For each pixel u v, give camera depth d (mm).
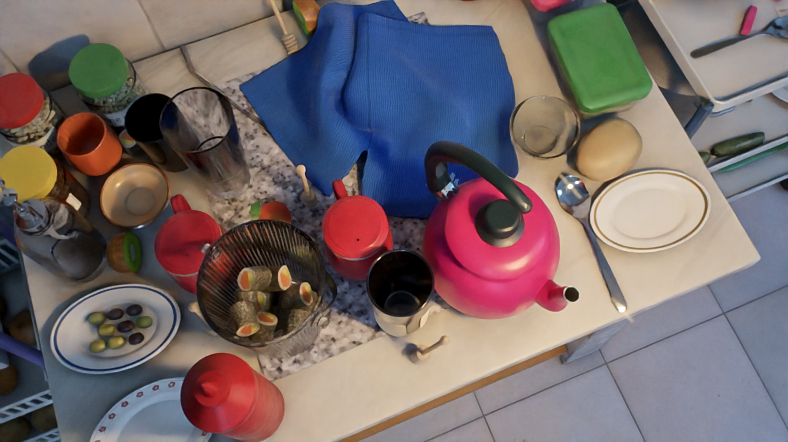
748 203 1884
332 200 1056
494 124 1091
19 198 935
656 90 1114
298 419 948
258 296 951
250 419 800
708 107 1102
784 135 1449
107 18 1055
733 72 1151
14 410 1394
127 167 1051
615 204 1041
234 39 1162
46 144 1040
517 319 990
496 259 865
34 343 1413
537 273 892
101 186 1073
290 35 1127
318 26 1127
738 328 1768
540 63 1136
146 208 1054
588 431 1688
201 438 928
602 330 1460
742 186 1742
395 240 1031
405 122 1095
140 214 1050
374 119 1097
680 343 1757
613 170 1016
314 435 940
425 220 1042
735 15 1190
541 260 875
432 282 875
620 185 1044
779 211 1875
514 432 1690
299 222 1044
